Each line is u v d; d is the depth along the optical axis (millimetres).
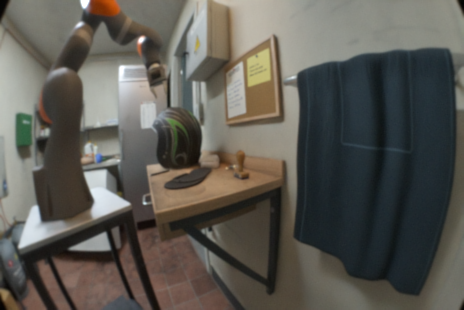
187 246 1674
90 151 1775
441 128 75
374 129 185
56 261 807
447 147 66
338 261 332
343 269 316
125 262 1261
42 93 223
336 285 328
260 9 489
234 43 661
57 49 1029
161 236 402
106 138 2070
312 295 401
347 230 241
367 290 240
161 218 292
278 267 546
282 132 492
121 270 666
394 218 154
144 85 1781
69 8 646
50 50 922
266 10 466
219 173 594
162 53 2479
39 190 220
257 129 596
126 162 1730
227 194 379
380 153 185
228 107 732
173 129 676
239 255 800
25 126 671
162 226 403
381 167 187
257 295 681
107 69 1939
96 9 355
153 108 1884
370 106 185
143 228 1974
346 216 251
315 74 283
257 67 535
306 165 330
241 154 499
